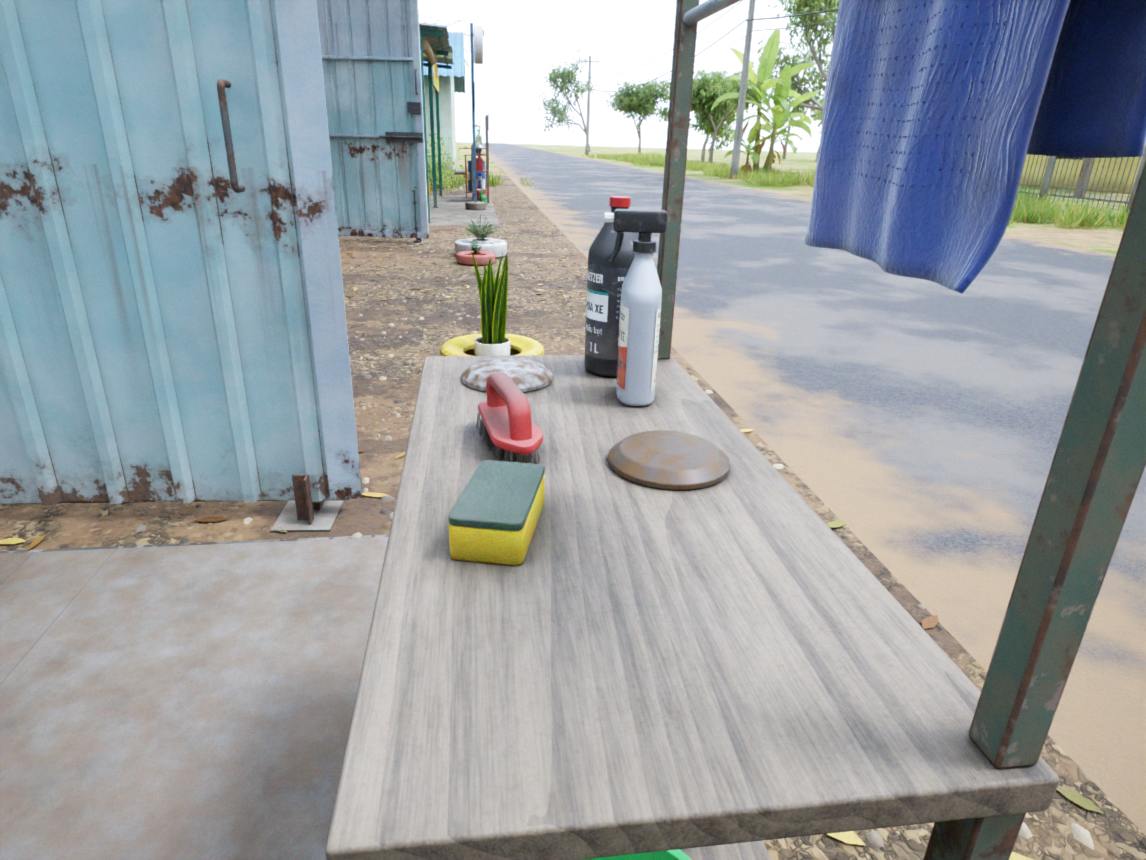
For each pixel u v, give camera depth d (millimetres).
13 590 1876
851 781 442
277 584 1933
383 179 7965
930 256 492
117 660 1641
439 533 704
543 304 5327
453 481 811
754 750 462
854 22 567
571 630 570
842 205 606
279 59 1810
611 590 623
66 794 1309
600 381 1162
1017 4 406
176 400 2119
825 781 441
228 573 1975
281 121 1860
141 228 1929
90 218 1915
